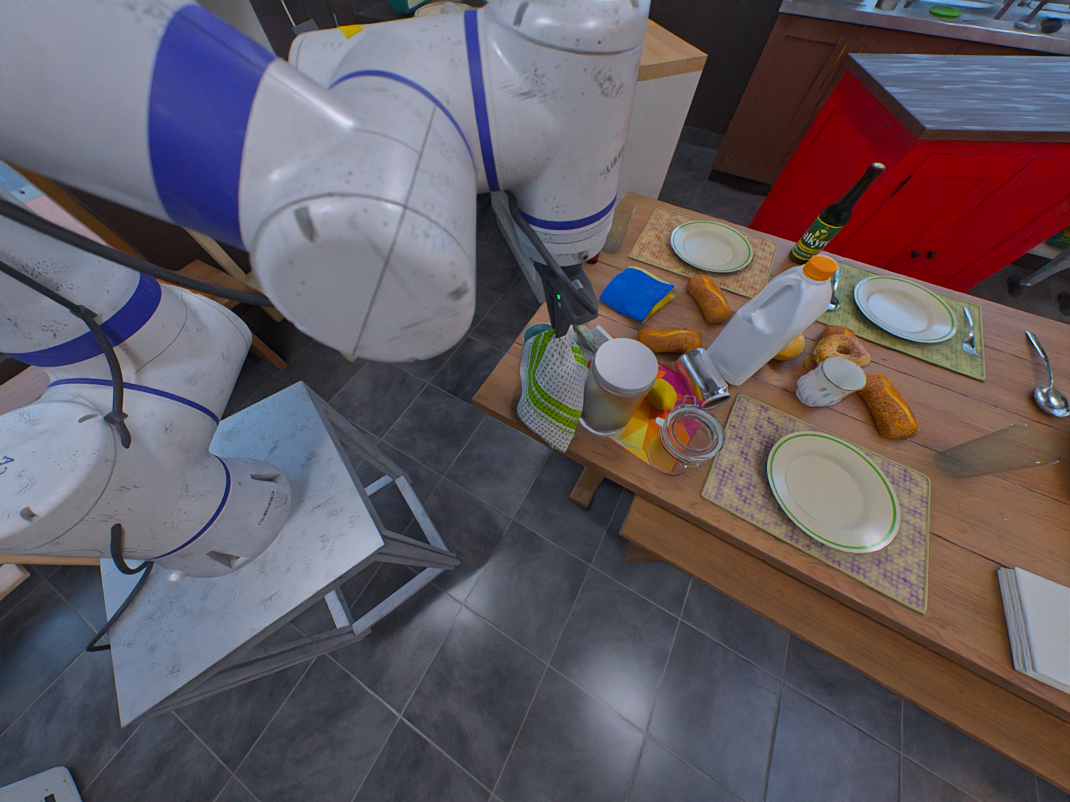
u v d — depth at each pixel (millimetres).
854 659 743
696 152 2613
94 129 114
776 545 565
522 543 1261
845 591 533
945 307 796
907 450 647
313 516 582
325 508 588
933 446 651
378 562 1229
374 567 1221
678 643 1117
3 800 836
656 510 893
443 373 1624
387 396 1562
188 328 447
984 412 687
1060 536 575
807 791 955
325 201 122
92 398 378
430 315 166
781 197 1614
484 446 1446
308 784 957
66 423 352
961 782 966
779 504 593
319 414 680
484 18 203
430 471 1392
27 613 1151
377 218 126
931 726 1023
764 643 1118
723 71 2292
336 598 1054
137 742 998
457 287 155
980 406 694
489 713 1031
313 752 989
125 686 472
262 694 1051
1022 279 1919
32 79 104
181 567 492
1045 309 1838
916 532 572
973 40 1480
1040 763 667
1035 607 502
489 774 968
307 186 126
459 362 1656
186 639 498
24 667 1082
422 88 183
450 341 186
